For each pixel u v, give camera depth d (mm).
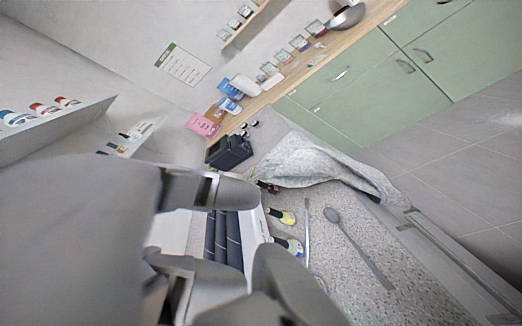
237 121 1107
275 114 798
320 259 299
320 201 369
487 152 780
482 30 755
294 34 1291
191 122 1199
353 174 438
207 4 1202
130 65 1442
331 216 333
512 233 606
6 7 1238
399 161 1000
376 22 738
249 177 532
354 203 321
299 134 594
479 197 710
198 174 100
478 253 625
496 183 704
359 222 296
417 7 716
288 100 956
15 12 1254
